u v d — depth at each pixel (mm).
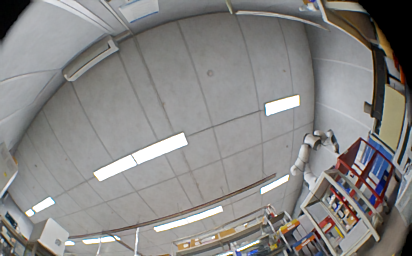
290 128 3196
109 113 2274
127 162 2843
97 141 2493
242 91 2521
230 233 2672
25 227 2733
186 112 2580
